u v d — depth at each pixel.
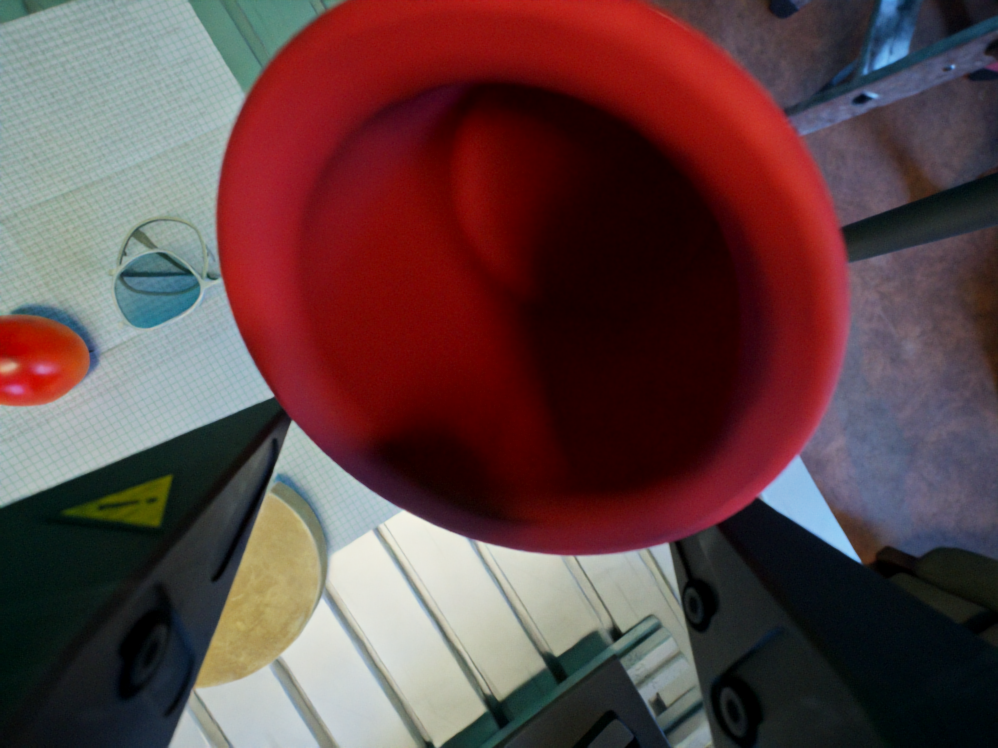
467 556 0.351
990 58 0.890
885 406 1.350
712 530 0.075
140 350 0.319
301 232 0.070
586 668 0.358
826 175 1.326
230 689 0.326
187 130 0.324
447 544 0.349
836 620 0.058
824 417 1.322
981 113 1.395
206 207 0.325
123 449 0.317
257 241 0.065
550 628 0.360
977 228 0.169
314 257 0.077
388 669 0.342
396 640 0.343
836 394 1.328
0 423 0.307
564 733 0.324
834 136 1.330
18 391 0.272
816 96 1.071
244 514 0.075
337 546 0.337
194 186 0.324
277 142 0.055
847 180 1.336
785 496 0.391
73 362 0.289
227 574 0.069
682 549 0.084
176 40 0.323
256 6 0.331
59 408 0.312
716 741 0.069
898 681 0.051
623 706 0.330
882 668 0.052
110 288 0.316
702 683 0.073
